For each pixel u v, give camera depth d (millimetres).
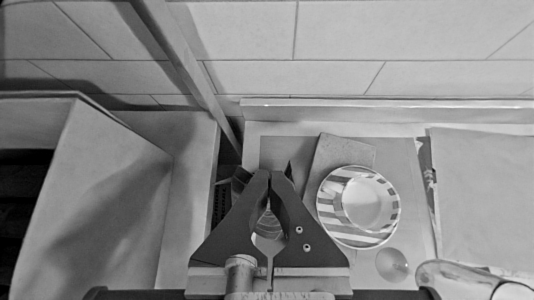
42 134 267
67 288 185
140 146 279
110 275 231
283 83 407
